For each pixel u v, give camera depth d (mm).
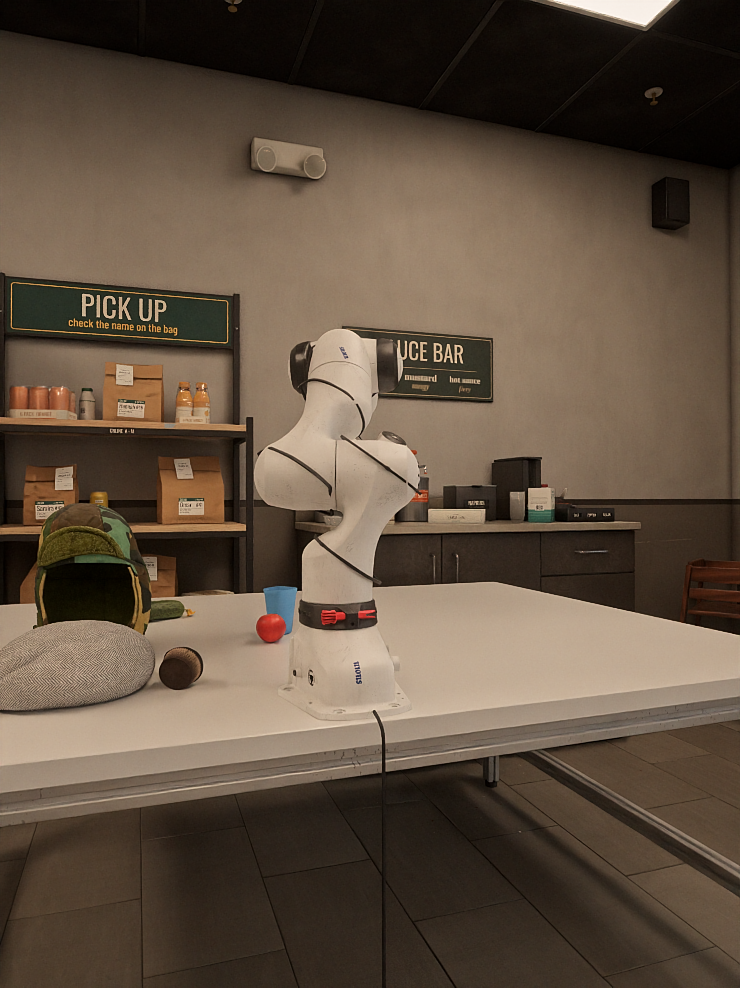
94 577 1403
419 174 3121
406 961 1487
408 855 1934
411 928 1603
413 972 1452
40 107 2621
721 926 1603
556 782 2432
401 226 3091
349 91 2988
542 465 3317
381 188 3062
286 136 2926
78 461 2658
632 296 3491
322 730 887
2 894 1738
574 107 3109
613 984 1412
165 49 2700
